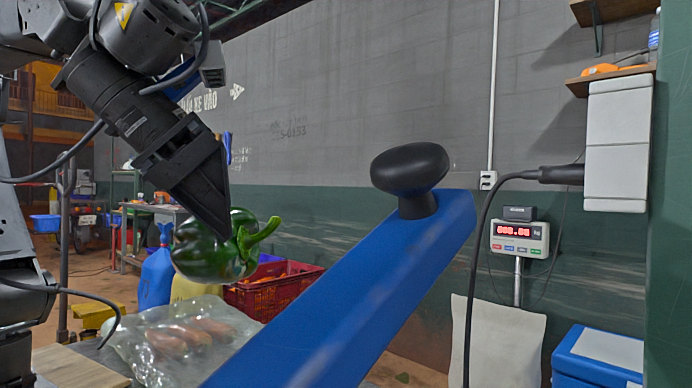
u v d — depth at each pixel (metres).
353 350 0.131
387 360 2.276
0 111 0.484
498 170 1.924
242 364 0.126
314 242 2.882
